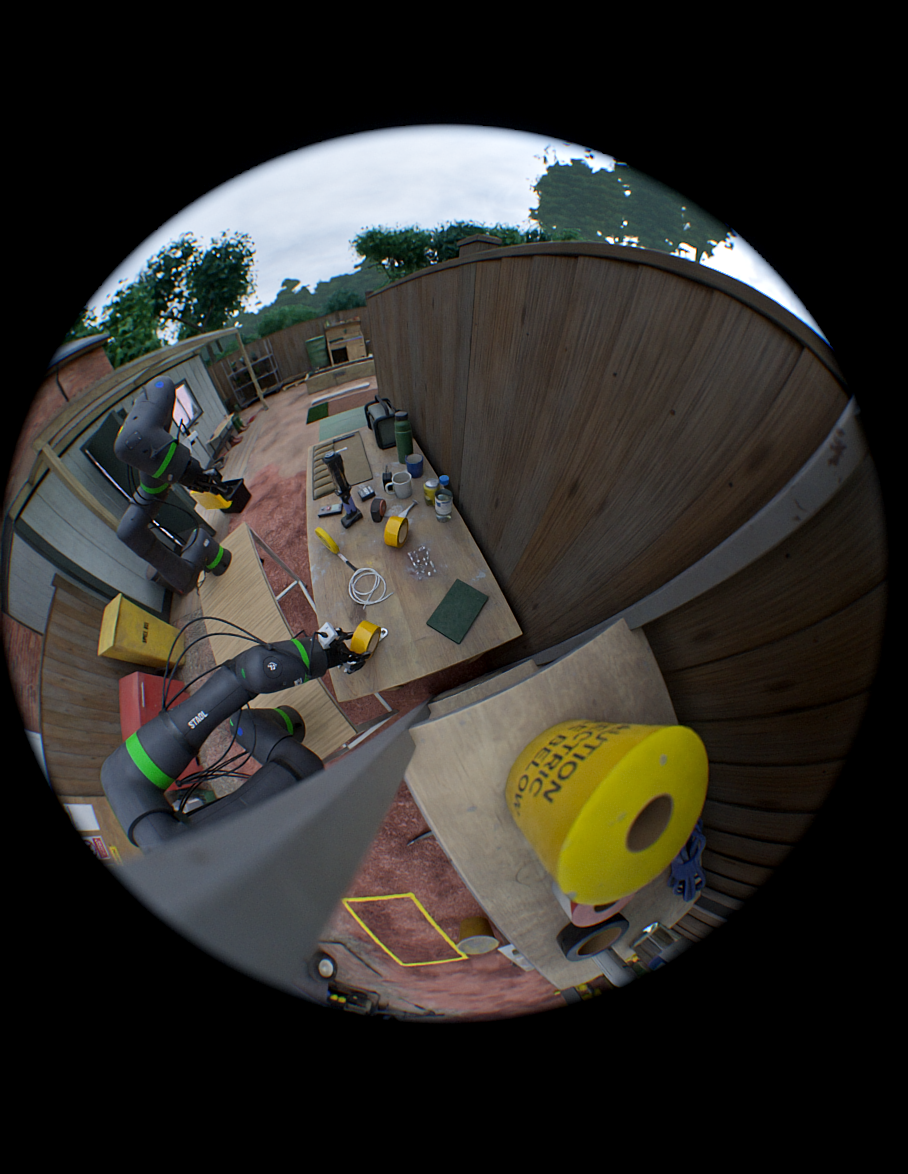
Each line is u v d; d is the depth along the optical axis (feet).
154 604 4.336
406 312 2.091
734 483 0.364
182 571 1.889
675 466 0.596
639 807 0.240
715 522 0.494
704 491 0.502
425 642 2.468
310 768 1.285
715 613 0.557
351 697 2.170
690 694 0.690
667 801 0.234
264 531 6.708
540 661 2.040
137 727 1.643
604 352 0.608
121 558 2.936
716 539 0.509
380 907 1.752
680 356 0.322
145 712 2.050
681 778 0.247
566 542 1.543
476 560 2.912
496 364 1.322
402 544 2.951
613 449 0.878
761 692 0.287
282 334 10.570
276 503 7.288
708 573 0.473
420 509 3.261
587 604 1.484
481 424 1.975
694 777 0.236
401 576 2.803
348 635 2.065
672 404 0.471
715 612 0.556
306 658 1.407
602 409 0.809
